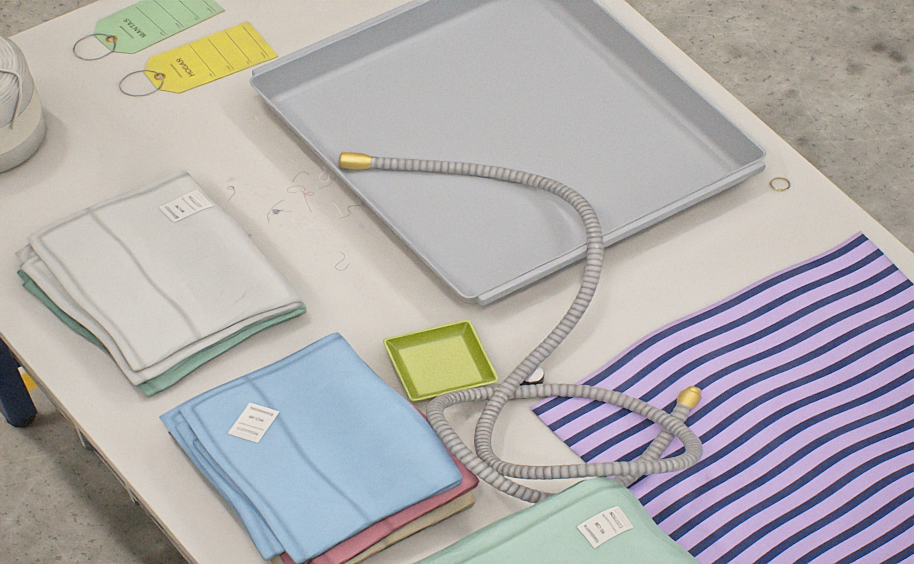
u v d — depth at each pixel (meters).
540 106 2.351
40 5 3.537
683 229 2.271
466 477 2.048
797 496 2.102
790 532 2.082
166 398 2.158
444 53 2.389
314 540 1.990
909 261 2.252
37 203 2.283
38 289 2.212
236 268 2.179
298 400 2.069
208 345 2.149
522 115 2.345
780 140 2.334
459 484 2.028
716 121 2.305
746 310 2.214
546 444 2.134
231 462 2.038
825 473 2.116
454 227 2.266
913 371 2.178
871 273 2.239
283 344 2.193
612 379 2.170
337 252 2.253
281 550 1.996
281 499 2.008
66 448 3.102
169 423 2.089
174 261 2.184
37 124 2.280
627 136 2.331
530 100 2.356
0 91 2.181
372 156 2.294
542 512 1.941
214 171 2.307
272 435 2.050
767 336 2.198
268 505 2.008
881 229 2.273
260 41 2.400
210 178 2.302
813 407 2.155
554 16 2.418
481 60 2.385
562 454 2.128
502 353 2.189
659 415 2.119
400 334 2.200
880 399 2.161
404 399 2.061
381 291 2.228
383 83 2.367
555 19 2.416
